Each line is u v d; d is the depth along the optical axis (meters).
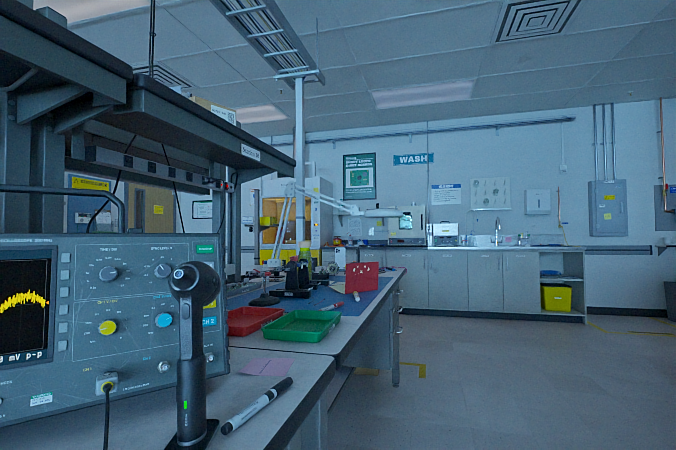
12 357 0.344
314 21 2.657
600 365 2.639
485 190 4.650
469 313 4.227
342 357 0.637
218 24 2.684
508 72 3.509
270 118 4.788
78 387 0.368
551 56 3.205
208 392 0.466
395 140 5.088
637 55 3.201
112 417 0.403
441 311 4.315
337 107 4.413
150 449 0.341
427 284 4.284
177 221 5.975
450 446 1.634
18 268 0.360
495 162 4.713
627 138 4.314
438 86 3.814
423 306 4.288
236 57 3.175
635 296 4.240
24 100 0.773
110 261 0.408
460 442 1.665
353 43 2.962
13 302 0.352
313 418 0.668
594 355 2.860
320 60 3.241
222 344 0.460
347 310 0.974
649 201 4.232
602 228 4.253
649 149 4.249
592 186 4.303
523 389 2.236
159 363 0.415
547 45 3.019
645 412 1.934
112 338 0.394
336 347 0.653
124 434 0.368
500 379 2.395
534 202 4.451
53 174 0.852
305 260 1.341
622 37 2.908
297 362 0.576
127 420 0.396
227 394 0.460
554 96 4.123
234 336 0.732
